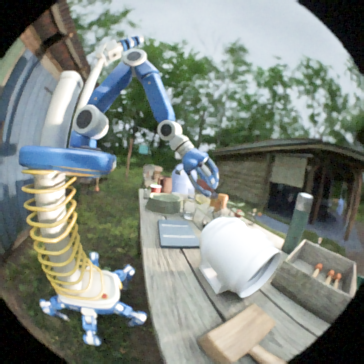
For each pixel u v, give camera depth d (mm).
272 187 4879
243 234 237
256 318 99
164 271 287
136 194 3488
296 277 160
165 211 691
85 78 1300
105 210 2153
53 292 368
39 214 280
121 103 12776
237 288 168
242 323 96
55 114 276
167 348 79
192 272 296
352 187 1650
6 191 400
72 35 407
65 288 324
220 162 6163
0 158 299
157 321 138
